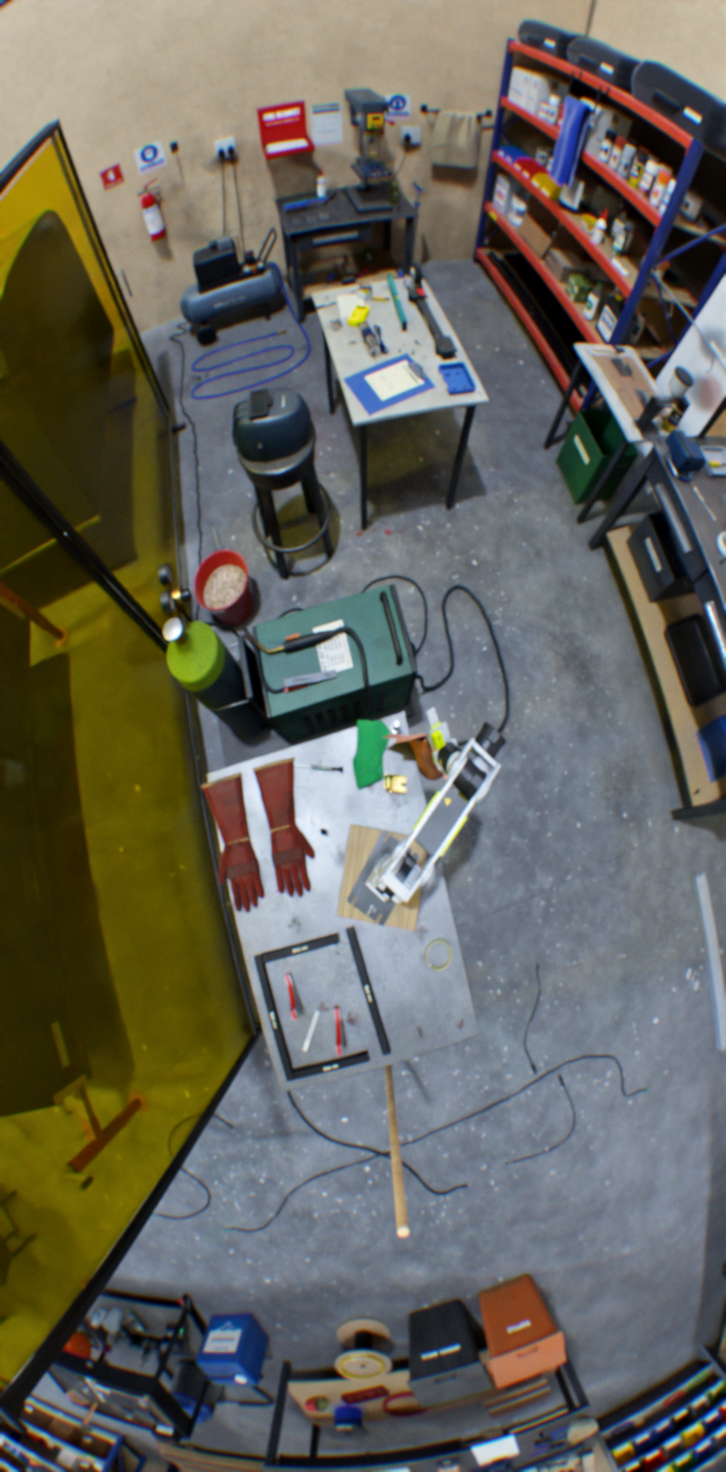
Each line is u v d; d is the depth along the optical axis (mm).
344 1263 1726
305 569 2392
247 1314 1596
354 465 2516
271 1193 1814
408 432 2567
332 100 1547
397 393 1692
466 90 1528
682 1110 1865
